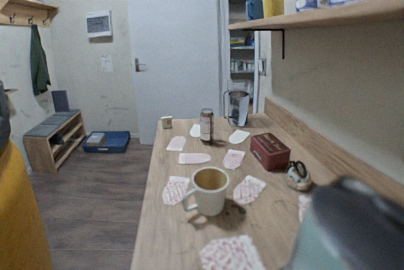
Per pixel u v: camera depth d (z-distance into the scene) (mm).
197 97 2041
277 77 788
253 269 266
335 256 139
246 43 2344
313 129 531
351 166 394
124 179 1614
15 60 1589
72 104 2367
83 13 2158
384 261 128
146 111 2147
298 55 621
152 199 433
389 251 132
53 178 1572
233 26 738
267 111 871
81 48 2234
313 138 525
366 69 363
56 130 1740
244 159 568
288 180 423
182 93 2055
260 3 673
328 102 476
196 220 363
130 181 1588
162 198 435
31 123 1753
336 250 139
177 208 401
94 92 2329
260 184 445
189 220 365
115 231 1079
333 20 265
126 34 2196
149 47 2011
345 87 417
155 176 523
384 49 329
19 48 1646
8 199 425
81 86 2320
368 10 186
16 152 571
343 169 415
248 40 2264
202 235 327
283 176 462
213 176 428
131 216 1201
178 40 1959
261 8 677
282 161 492
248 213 366
